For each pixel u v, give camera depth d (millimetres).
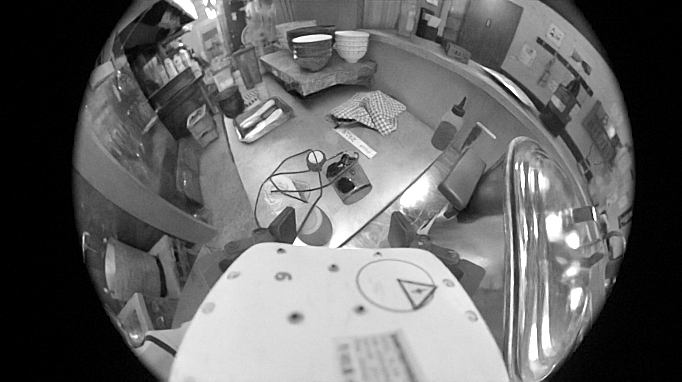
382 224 332
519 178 80
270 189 308
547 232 50
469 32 1237
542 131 192
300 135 460
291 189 331
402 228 108
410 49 373
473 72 287
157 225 466
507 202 74
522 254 51
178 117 1205
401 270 55
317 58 373
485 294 64
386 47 445
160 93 814
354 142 444
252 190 357
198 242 854
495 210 87
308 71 441
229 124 494
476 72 297
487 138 362
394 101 536
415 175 402
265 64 573
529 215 63
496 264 66
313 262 58
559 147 180
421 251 70
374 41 460
